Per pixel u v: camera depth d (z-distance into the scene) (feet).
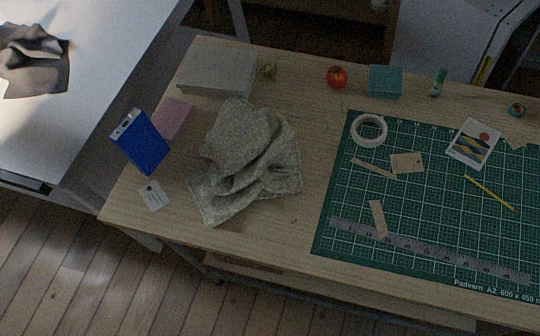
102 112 4.061
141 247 6.120
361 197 3.247
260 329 5.587
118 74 4.276
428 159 3.391
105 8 4.720
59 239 6.190
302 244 3.093
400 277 2.974
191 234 3.138
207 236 3.130
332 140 3.495
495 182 3.291
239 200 3.199
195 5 8.363
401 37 5.445
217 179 3.253
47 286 5.874
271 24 8.128
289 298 5.768
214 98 3.709
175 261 6.020
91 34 4.539
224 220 3.132
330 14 7.245
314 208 3.221
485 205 3.204
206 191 3.168
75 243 6.159
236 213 3.210
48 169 3.781
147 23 4.602
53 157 3.838
